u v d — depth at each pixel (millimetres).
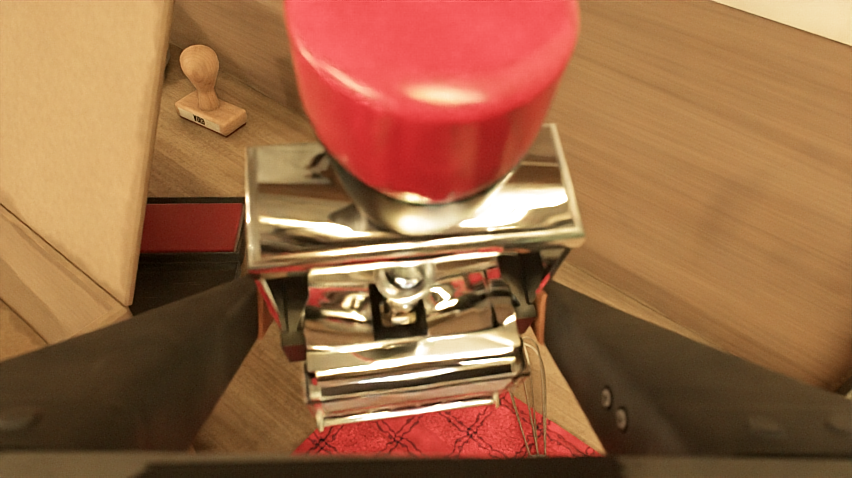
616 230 440
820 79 308
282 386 400
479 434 380
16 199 260
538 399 403
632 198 417
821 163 329
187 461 62
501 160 81
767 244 374
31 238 255
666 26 341
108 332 111
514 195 119
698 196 385
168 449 95
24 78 238
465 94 68
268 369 408
